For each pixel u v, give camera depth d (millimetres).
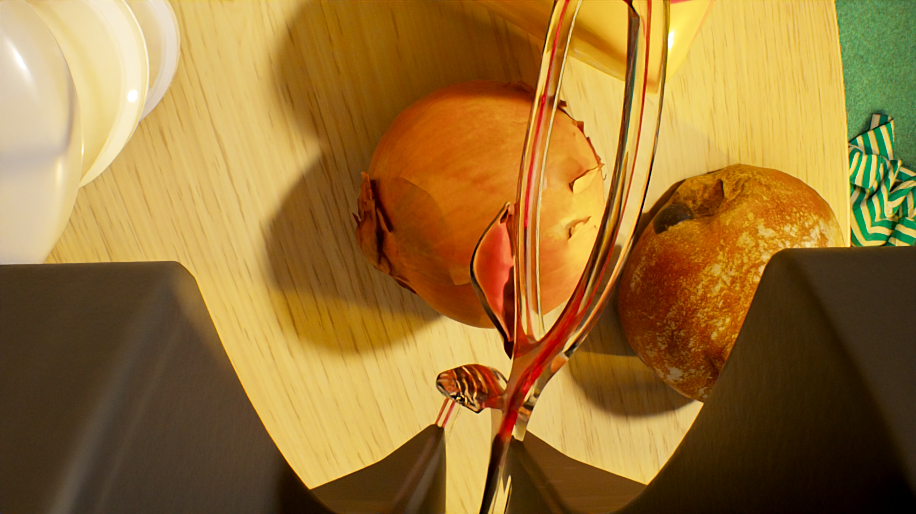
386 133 215
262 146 240
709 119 276
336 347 275
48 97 86
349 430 290
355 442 293
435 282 205
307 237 256
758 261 243
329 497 72
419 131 200
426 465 92
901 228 1172
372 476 83
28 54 83
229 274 254
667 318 258
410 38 238
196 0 217
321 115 241
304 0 225
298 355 272
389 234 211
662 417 328
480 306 205
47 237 93
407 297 274
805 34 272
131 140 228
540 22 185
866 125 1177
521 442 106
